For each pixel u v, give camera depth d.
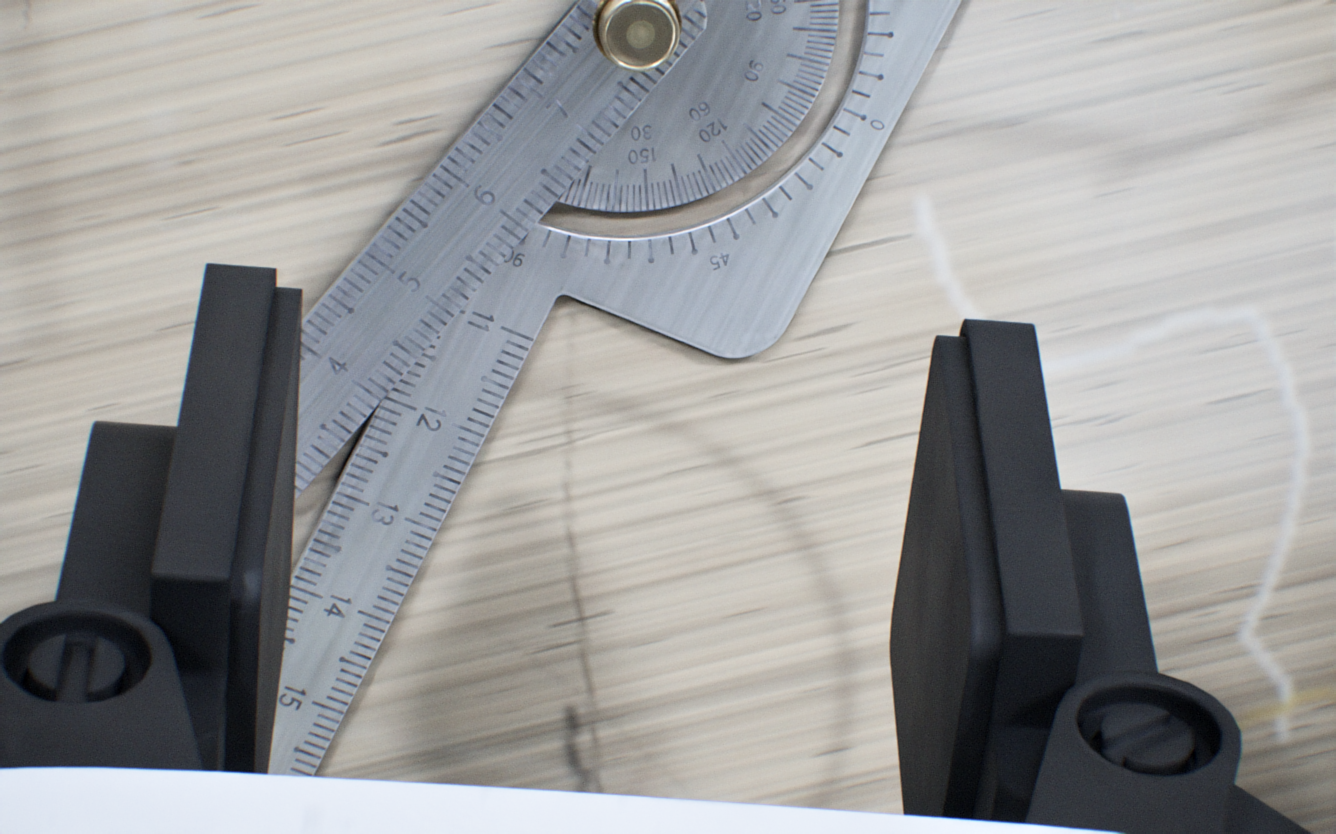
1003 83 0.326
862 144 0.325
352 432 0.329
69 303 0.323
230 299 0.269
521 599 0.341
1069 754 0.239
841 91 0.325
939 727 0.260
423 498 0.334
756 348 0.332
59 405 0.327
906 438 0.340
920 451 0.282
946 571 0.262
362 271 0.323
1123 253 0.335
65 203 0.320
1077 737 0.241
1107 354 0.338
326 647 0.339
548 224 0.325
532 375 0.332
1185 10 0.326
